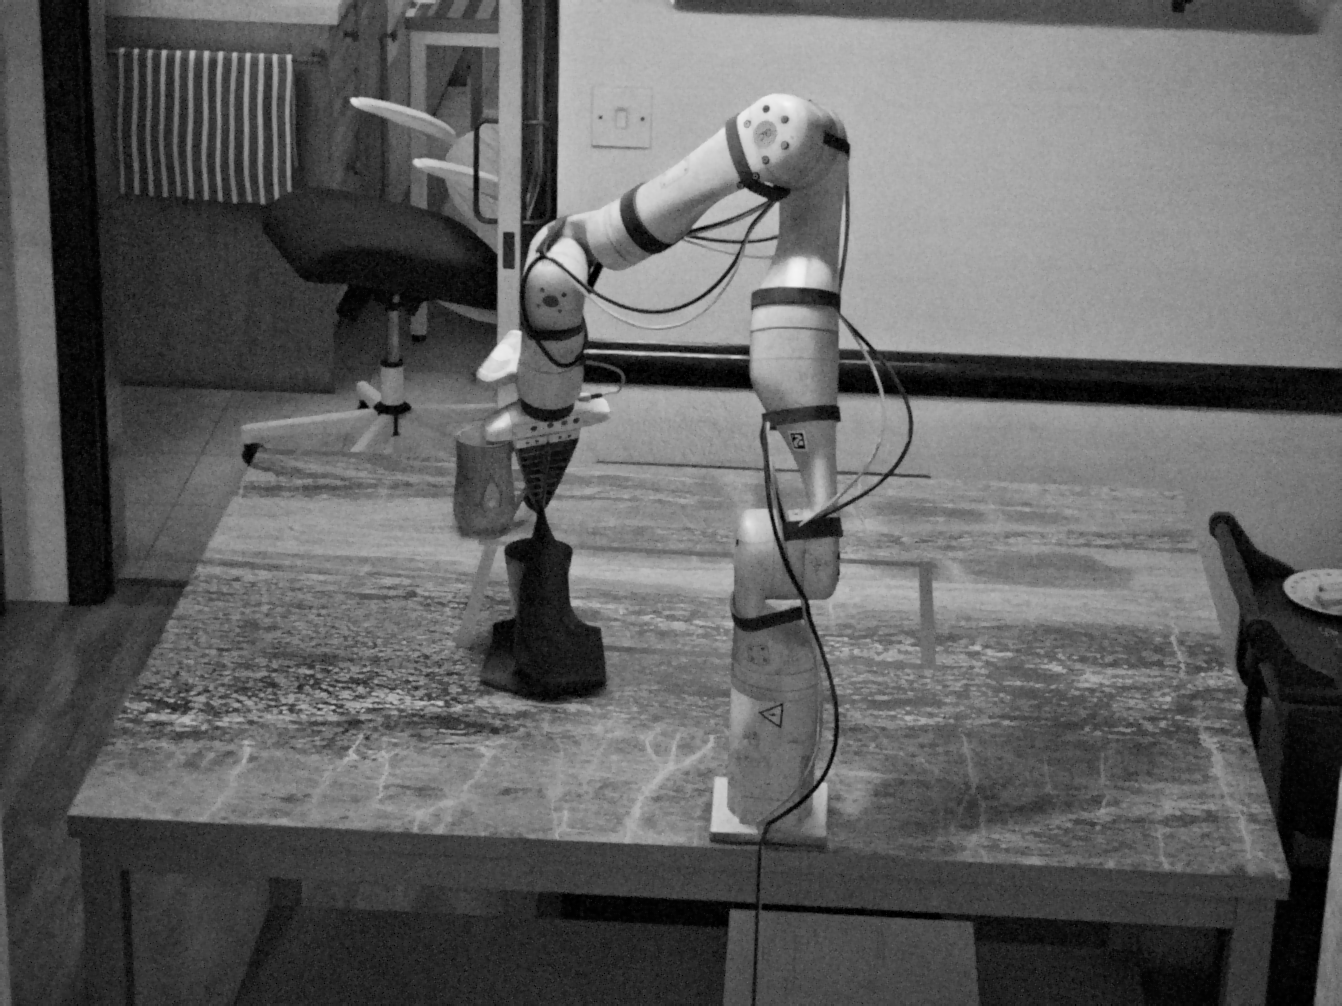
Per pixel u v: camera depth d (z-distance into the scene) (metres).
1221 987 3.213
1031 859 3.137
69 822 3.173
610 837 3.155
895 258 4.357
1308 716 3.992
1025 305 4.375
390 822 3.173
